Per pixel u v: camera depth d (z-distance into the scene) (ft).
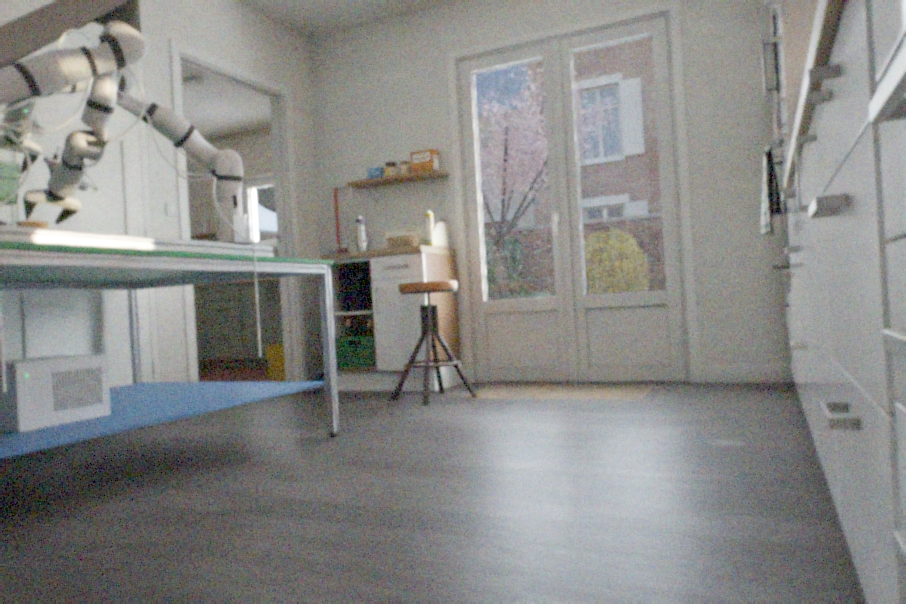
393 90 15.296
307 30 15.746
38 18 10.117
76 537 5.519
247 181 24.480
